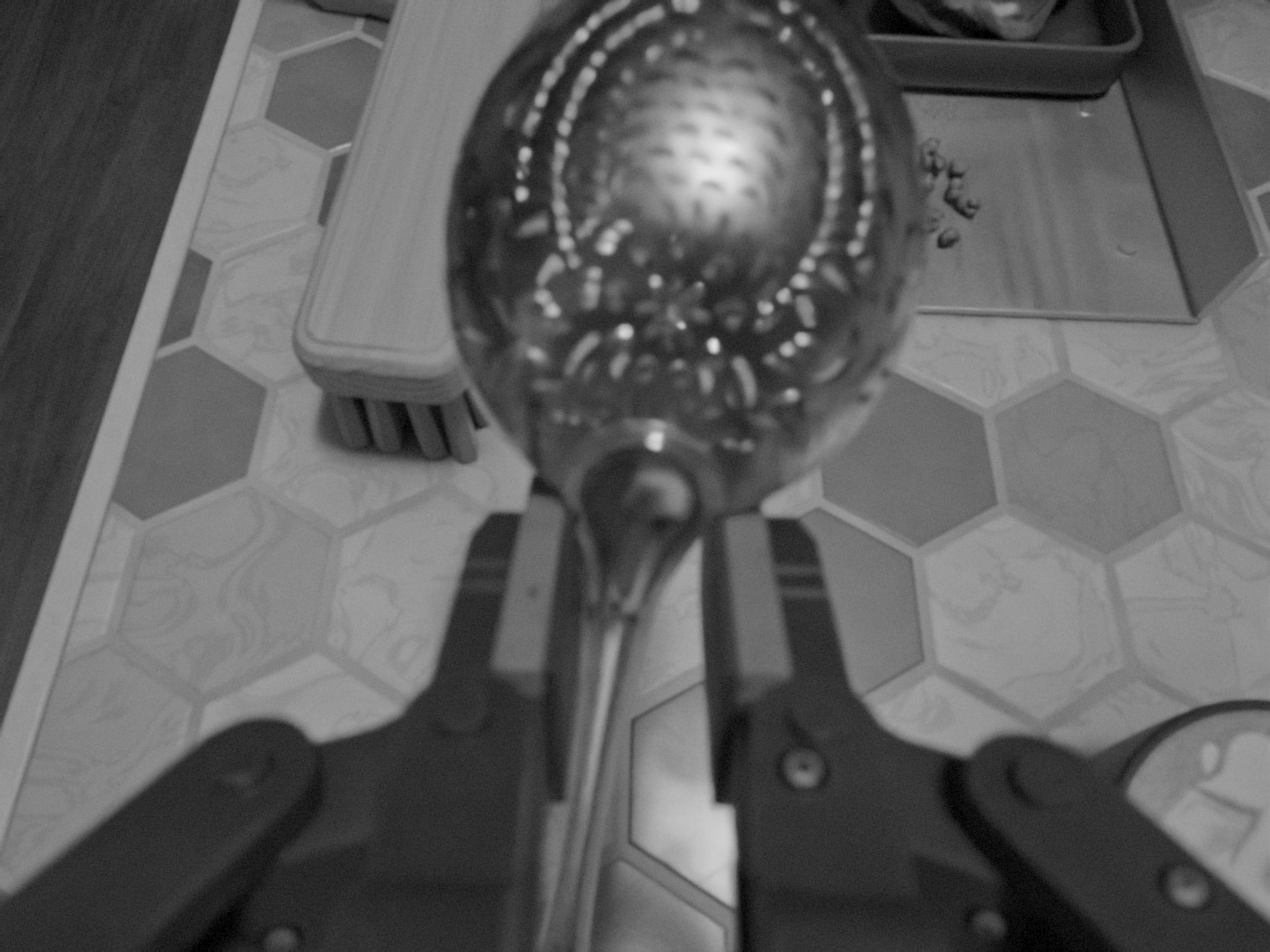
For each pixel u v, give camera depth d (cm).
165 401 28.1
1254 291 31.4
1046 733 24.4
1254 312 31.0
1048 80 33.9
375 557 26.0
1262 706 19.1
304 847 7.6
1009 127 34.1
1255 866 17.8
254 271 30.4
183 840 7.1
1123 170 33.3
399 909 6.1
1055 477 27.9
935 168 32.6
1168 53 32.4
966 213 31.8
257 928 7.9
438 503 26.8
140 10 151.1
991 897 7.5
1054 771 7.5
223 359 28.8
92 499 26.5
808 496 27.3
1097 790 7.5
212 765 7.5
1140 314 30.4
